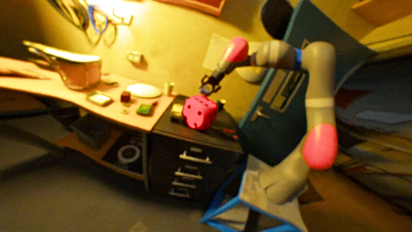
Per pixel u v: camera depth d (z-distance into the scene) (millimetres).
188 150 526
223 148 529
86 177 642
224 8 674
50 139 757
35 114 915
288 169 430
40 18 616
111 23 642
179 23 725
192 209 865
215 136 591
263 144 1153
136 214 628
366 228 1123
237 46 466
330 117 289
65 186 563
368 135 2098
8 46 711
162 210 765
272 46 386
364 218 1240
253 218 891
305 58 339
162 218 698
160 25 721
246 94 1033
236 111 1125
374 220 1288
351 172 1931
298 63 389
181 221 731
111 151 834
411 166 1823
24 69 408
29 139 547
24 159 637
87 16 540
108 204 575
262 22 707
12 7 608
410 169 1823
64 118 767
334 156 255
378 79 2160
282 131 1069
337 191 1521
